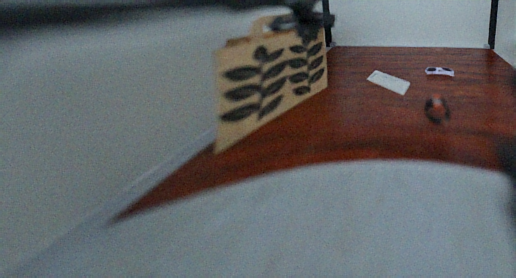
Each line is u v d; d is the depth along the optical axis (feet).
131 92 1.257
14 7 0.399
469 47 3.023
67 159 1.179
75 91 1.148
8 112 1.068
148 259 1.046
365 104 1.615
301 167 1.183
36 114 1.103
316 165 1.179
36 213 1.171
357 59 2.534
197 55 1.440
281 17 1.253
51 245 1.204
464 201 1.022
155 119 1.346
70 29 0.460
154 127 1.352
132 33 1.230
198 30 1.431
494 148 0.703
